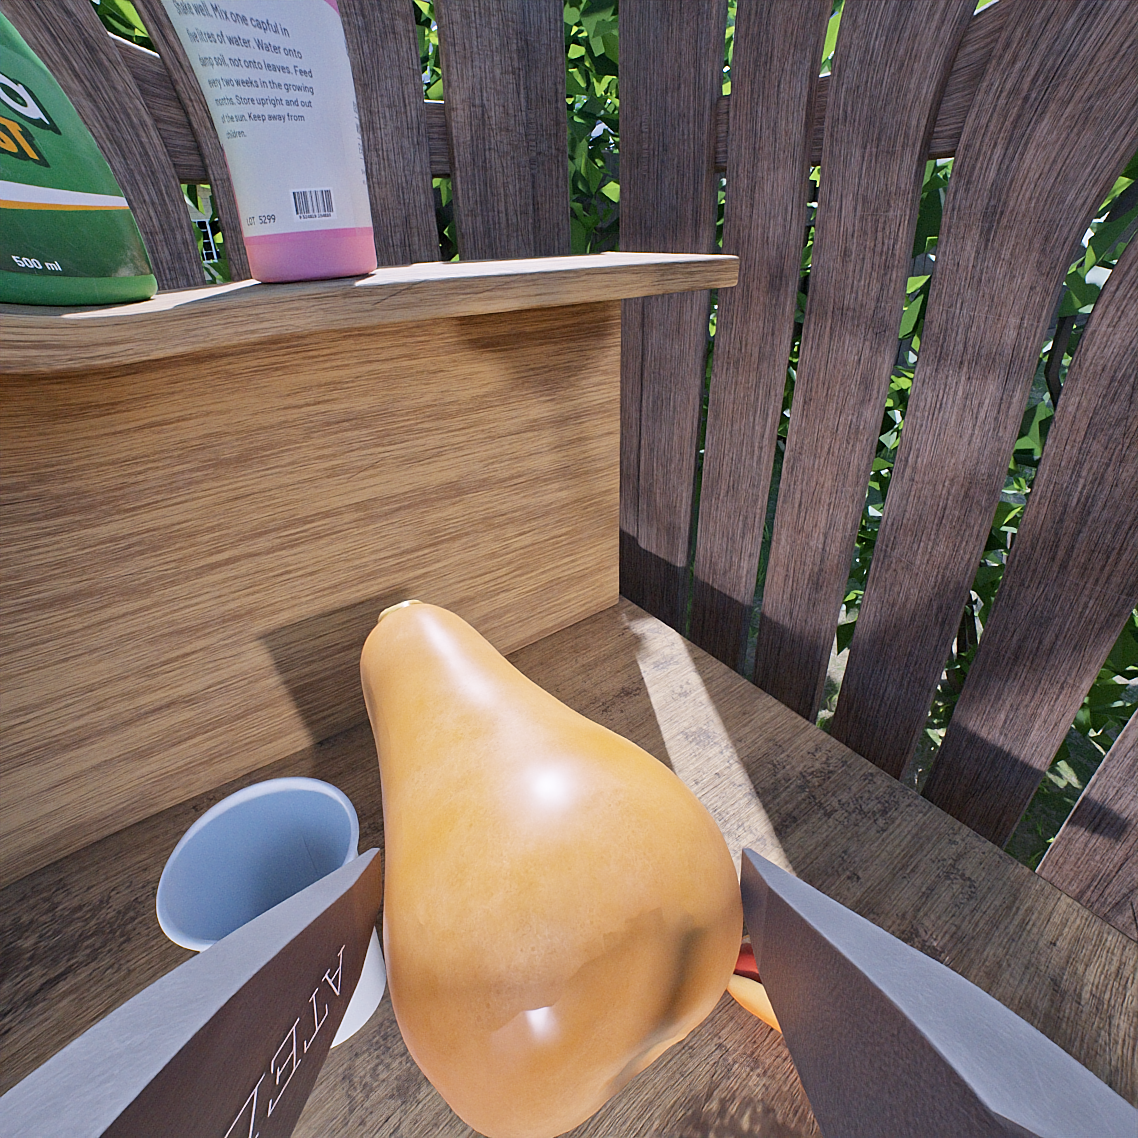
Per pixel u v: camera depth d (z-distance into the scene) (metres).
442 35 0.528
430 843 0.098
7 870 0.396
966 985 0.069
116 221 0.252
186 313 0.236
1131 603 0.412
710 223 0.624
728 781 0.461
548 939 0.082
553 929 0.083
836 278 0.522
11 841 0.390
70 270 0.243
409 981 0.089
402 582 0.495
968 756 0.554
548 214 0.680
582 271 0.341
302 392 0.394
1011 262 0.407
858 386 0.538
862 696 0.639
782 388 0.614
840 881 0.385
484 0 0.535
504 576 0.559
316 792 0.305
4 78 0.230
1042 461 0.431
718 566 0.756
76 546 0.345
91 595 0.359
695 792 0.452
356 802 0.451
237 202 0.286
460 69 0.545
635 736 0.502
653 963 0.086
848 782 0.456
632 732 0.506
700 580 0.792
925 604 0.548
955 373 0.465
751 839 0.416
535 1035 0.080
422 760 0.115
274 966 0.073
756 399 0.630
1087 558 0.425
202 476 0.376
